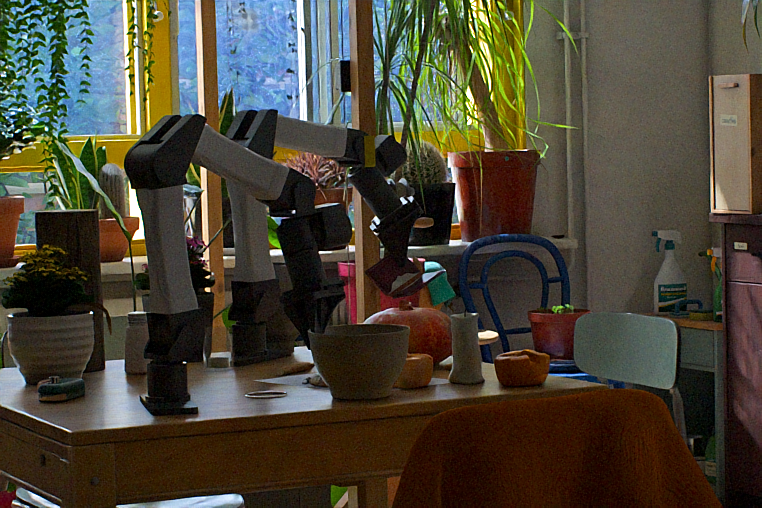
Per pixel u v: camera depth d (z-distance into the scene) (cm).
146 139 330.9
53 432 315.4
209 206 596.1
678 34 695.0
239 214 393.4
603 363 423.6
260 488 321.3
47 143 522.9
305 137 400.8
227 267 609.0
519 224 648.9
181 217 329.8
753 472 625.7
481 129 666.1
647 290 694.7
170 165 325.9
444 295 610.6
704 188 702.2
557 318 616.8
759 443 622.3
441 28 646.9
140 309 607.3
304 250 343.8
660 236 674.3
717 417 644.8
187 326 329.2
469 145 641.2
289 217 342.9
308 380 357.8
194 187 550.7
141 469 313.0
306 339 340.2
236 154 335.5
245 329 393.5
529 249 650.2
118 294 617.9
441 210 640.6
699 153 700.7
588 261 679.1
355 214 507.3
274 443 321.9
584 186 678.0
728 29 690.2
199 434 316.2
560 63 676.7
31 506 415.1
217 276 598.2
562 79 677.3
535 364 345.5
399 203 413.6
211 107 594.9
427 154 640.3
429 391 343.4
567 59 672.3
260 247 394.7
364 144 408.0
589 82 681.6
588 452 283.6
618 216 688.7
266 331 405.1
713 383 699.0
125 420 318.1
